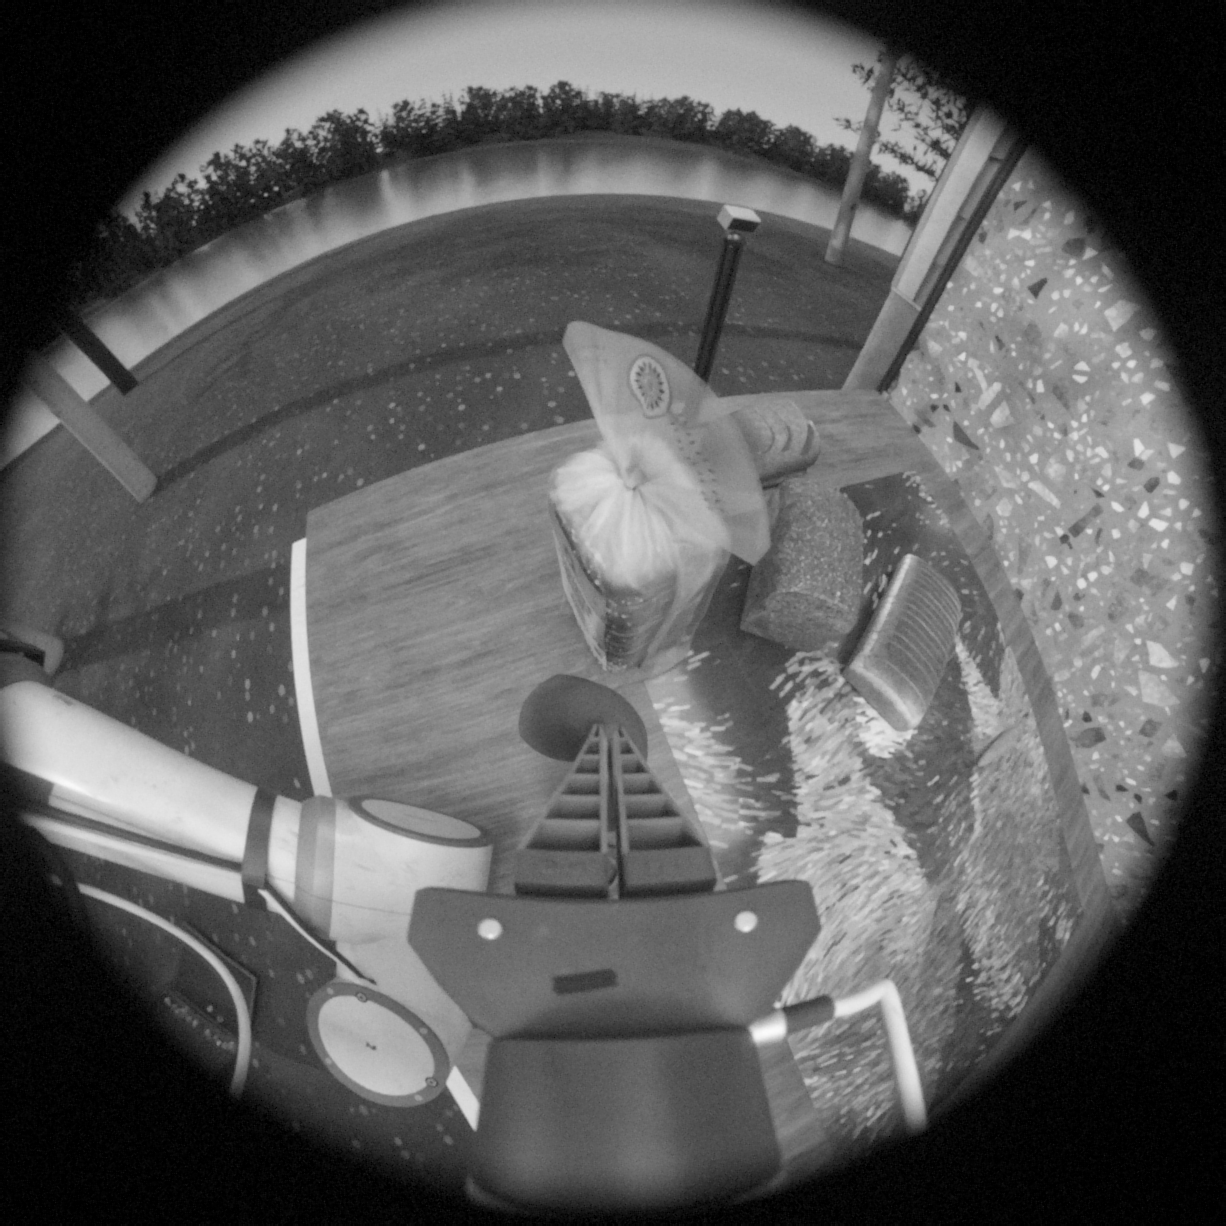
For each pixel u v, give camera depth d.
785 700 0.454
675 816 0.120
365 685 0.440
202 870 0.104
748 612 0.465
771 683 0.463
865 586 0.525
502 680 0.455
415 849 0.201
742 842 0.384
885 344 0.838
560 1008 0.052
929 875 0.340
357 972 0.142
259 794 0.174
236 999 0.082
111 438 1.042
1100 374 0.231
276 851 0.151
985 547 0.589
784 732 0.438
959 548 0.575
